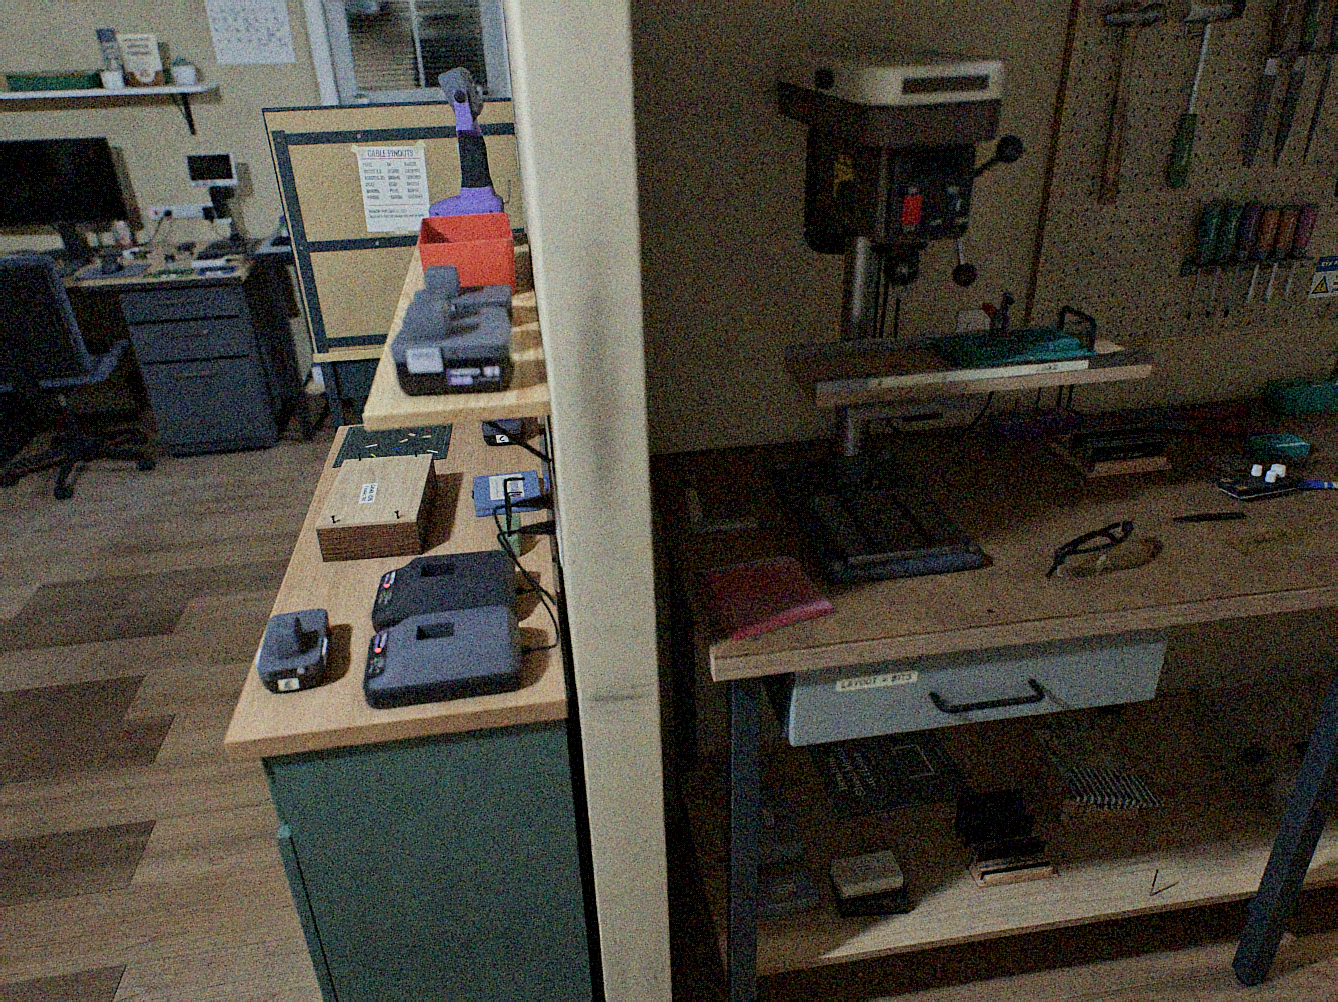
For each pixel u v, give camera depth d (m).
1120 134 1.538
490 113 2.222
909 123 1.096
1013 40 1.513
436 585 1.316
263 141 4.052
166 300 3.636
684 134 1.499
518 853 1.310
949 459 1.667
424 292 1.163
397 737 1.181
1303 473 1.579
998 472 1.617
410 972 1.381
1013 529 1.448
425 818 1.257
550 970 1.425
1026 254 1.677
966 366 1.263
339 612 1.379
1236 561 1.351
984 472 1.619
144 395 4.097
